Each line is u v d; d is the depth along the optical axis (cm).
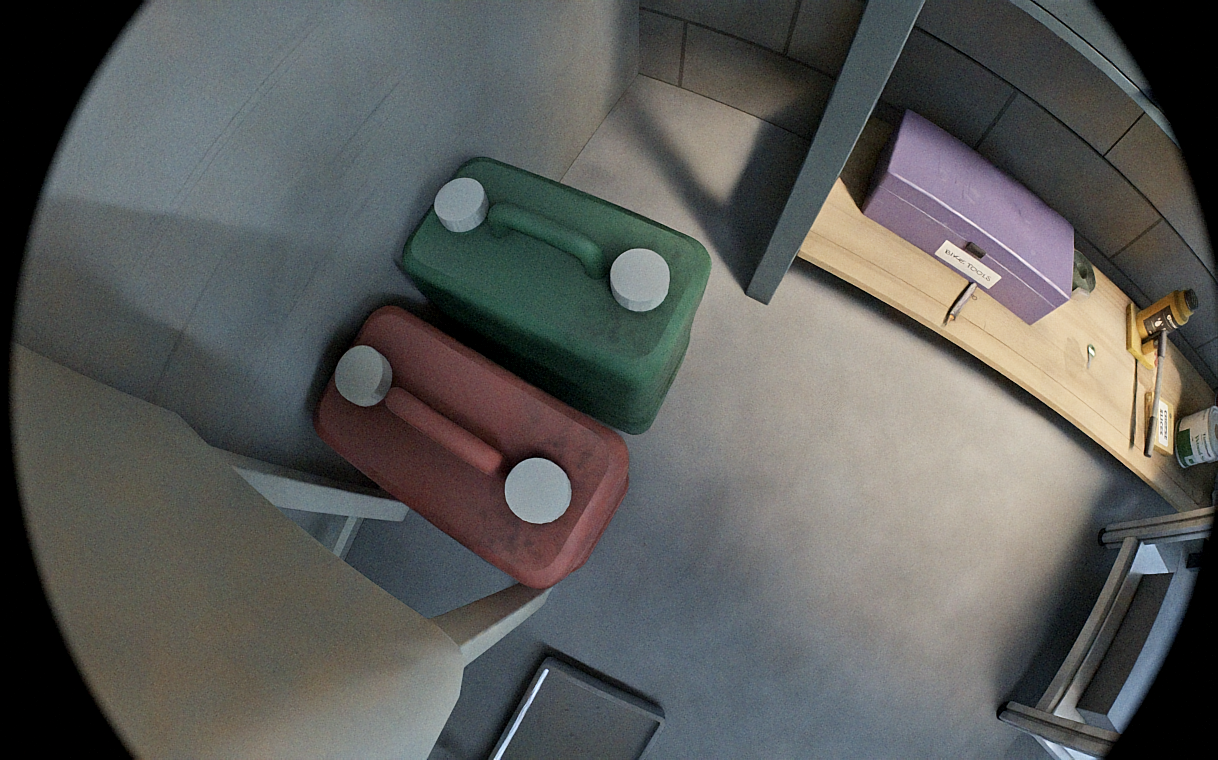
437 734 27.8
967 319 72.6
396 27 42.6
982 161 66.6
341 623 22.3
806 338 93.1
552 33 69.7
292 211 43.9
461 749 75.9
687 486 87.2
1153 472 64.5
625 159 103.1
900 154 66.3
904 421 89.0
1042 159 70.1
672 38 95.1
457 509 52.9
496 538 52.2
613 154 103.5
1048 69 54.1
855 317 94.0
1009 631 77.7
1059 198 74.3
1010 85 62.1
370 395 52.7
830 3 69.7
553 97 81.6
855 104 45.8
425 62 50.0
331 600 24.2
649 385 60.2
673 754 75.6
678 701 78.2
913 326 93.4
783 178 101.7
